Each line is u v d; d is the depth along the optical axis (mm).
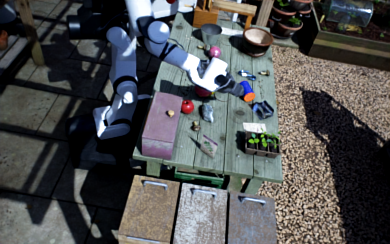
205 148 1356
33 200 1913
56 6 3391
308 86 3051
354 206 2202
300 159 2427
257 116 1586
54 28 3113
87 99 2538
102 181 2067
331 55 3353
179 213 1241
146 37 1104
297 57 3376
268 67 1879
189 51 1877
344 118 2807
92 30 1458
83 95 2560
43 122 2321
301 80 3094
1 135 2196
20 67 2678
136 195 1268
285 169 2337
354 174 2391
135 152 1340
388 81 3291
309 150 2495
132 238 1158
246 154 1415
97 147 2033
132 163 2083
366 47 3238
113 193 2021
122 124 1975
